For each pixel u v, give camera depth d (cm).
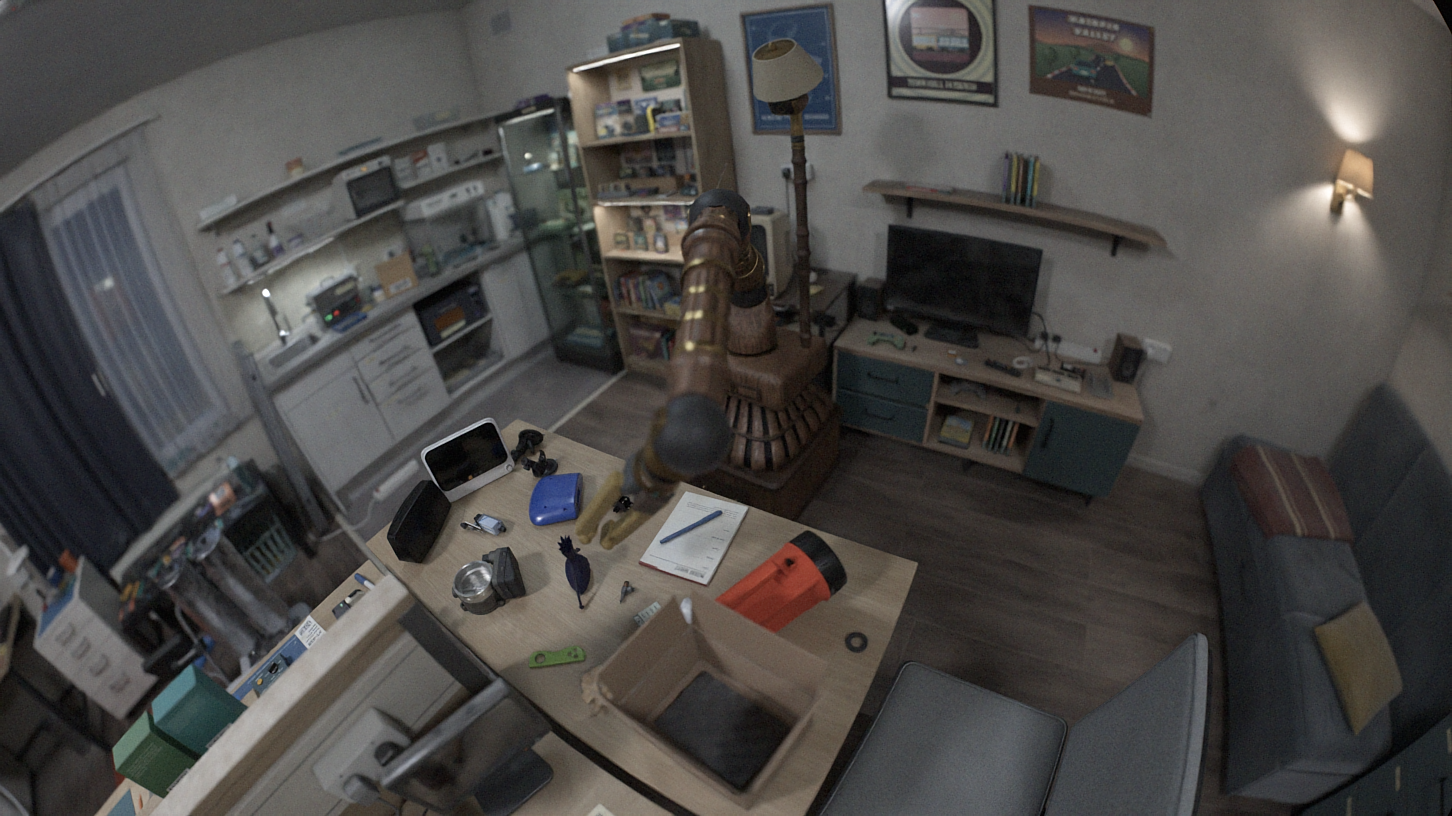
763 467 172.9
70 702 91.6
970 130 156.2
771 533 98.5
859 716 128.1
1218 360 135.9
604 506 71.3
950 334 195.0
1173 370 152.7
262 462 220.1
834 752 61.8
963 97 149.6
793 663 59.4
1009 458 187.0
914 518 186.8
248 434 209.8
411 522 98.4
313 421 201.7
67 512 105.7
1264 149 82.9
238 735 36.1
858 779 78.0
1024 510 179.0
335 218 226.3
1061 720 77.1
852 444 227.4
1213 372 139.7
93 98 68.3
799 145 129.8
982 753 76.3
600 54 213.6
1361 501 74.4
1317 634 56.9
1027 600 146.8
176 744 31.7
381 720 50.1
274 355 206.5
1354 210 61.5
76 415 110.4
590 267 261.4
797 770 60.5
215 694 38.4
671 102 207.6
